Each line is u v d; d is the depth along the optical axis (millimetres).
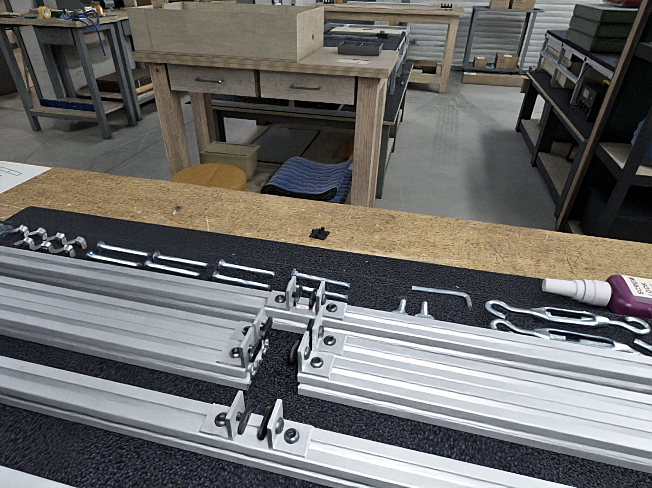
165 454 299
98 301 397
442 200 2692
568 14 5575
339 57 1933
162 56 1933
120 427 306
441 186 2867
